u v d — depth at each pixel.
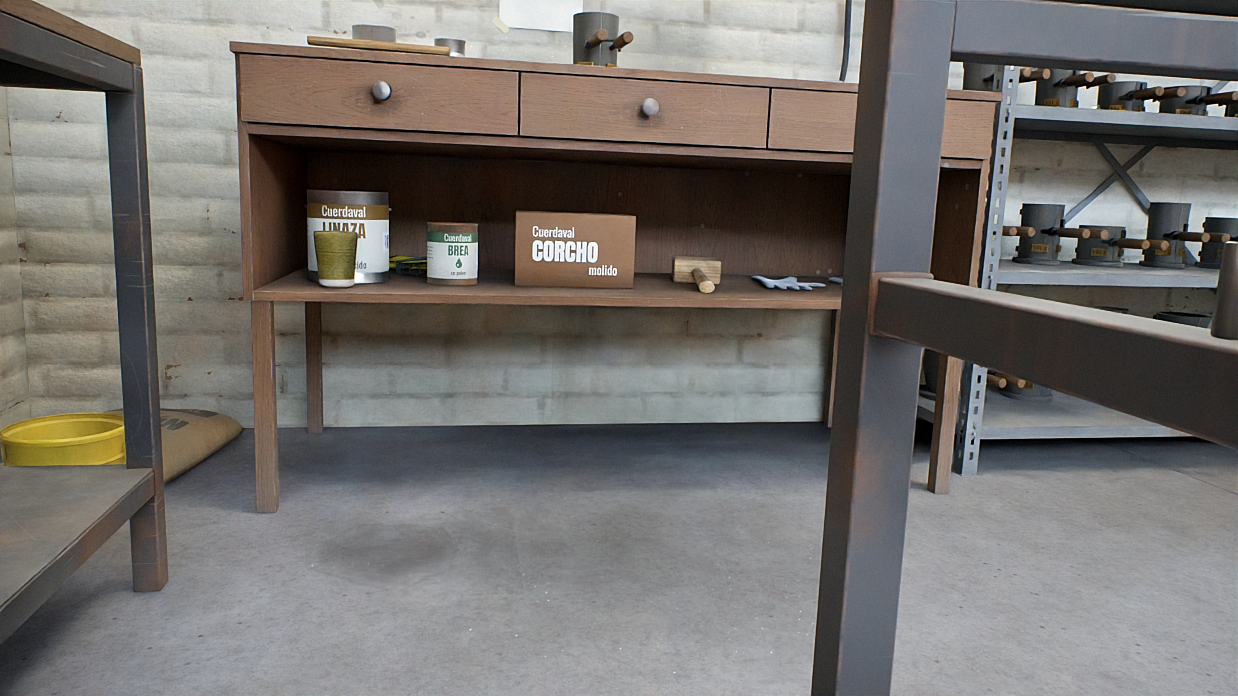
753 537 1.672
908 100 0.382
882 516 0.414
